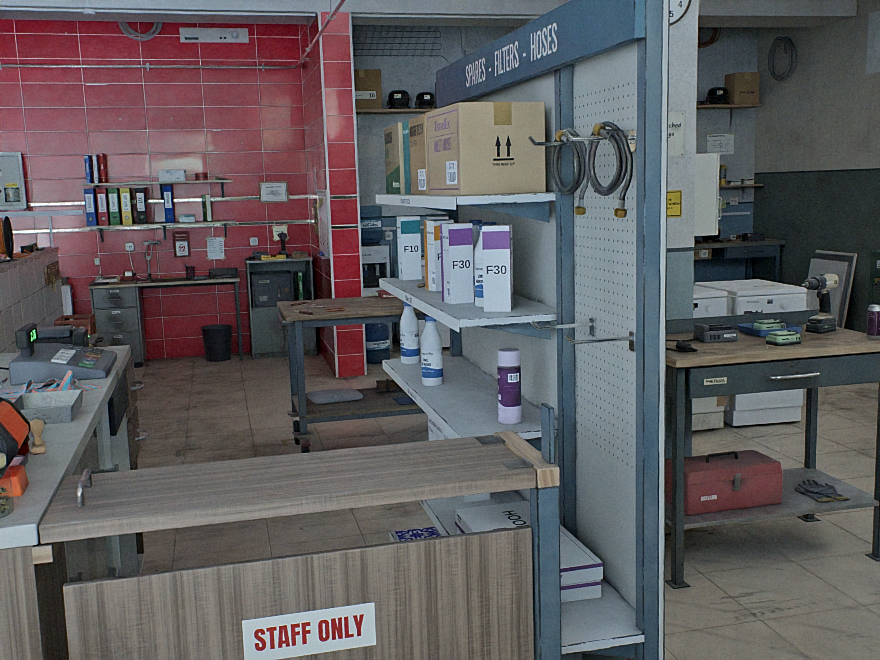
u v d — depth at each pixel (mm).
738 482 3595
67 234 8267
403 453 2041
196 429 6010
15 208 7931
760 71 9560
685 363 3342
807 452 4091
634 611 2188
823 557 3734
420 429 5835
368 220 8482
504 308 2534
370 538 4062
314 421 5079
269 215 8657
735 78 9316
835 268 8481
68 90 8103
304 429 5067
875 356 3541
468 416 2689
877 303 8099
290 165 8636
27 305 5692
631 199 2076
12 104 8016
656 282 1965
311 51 7668
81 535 1692
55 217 8224
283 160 8615
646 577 2062
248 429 5969
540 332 2522
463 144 2415
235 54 8383
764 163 9589
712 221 3914
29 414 2367
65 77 8083
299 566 1812
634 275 2086
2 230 5416
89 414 2479
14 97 8012
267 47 8439
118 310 8054
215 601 1783
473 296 2748
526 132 2457
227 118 8445
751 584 3504
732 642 3077
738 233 9835
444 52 8824
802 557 3737
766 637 3105
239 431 5926
